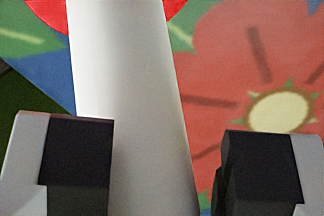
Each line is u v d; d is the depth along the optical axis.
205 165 0.288
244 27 0.238
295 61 0.253
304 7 0.235
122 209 0.100
